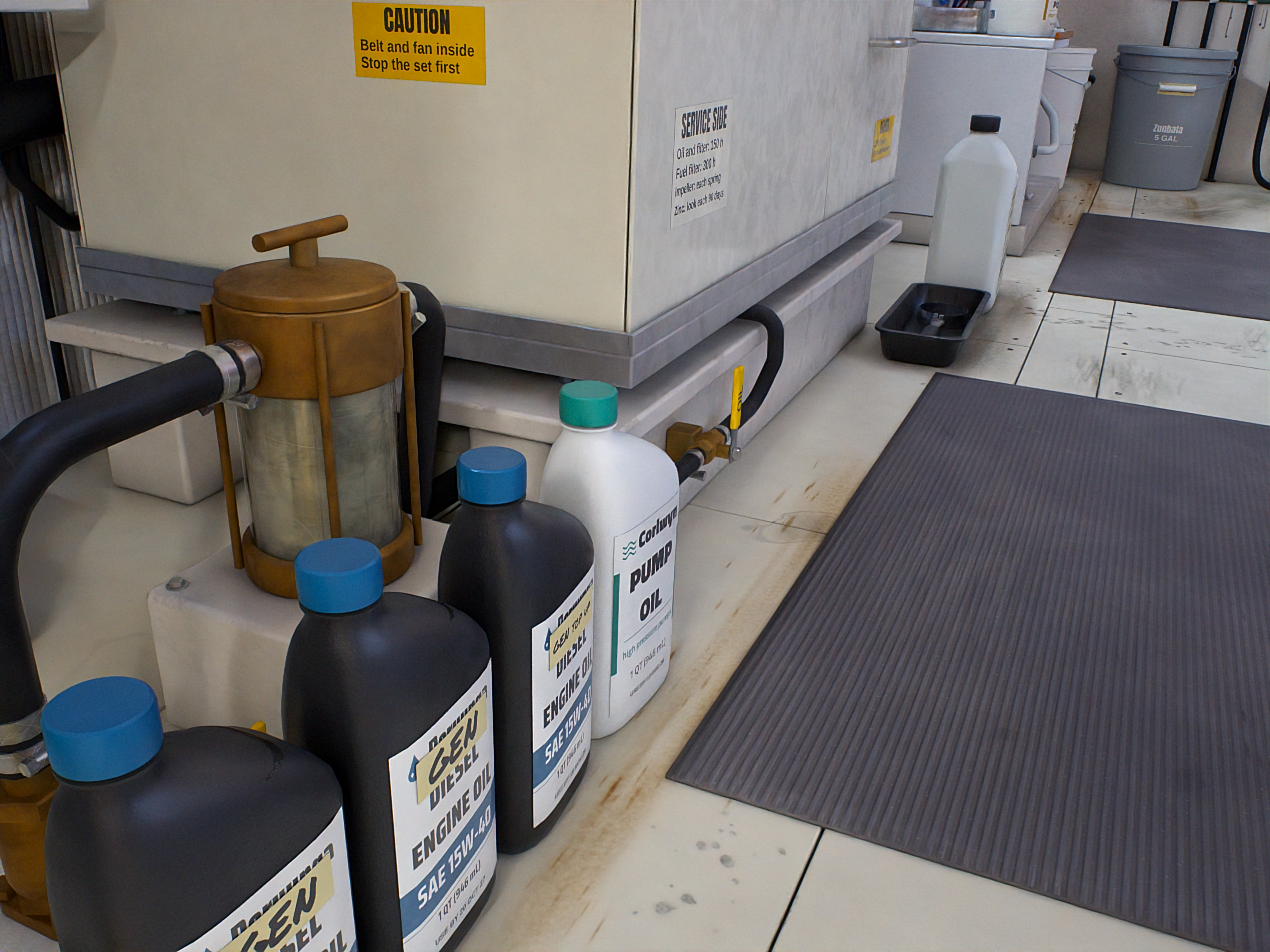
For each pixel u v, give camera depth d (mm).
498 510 528
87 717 334
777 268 1057
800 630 830
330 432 609
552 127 742
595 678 679
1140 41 3234
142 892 343
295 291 589
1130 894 589
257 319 585
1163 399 1370
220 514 984
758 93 924
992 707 746
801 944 556
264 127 842
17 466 466
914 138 2137
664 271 812
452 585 542
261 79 827
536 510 556
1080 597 891
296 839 396
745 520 1009
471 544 532
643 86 715
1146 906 582
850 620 845
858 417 1271
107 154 919
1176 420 1291
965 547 966
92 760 329
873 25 1242
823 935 562
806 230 1147
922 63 2081
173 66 857
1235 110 3197
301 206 854
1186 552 973
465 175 784
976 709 743
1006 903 586
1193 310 1793
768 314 1012
